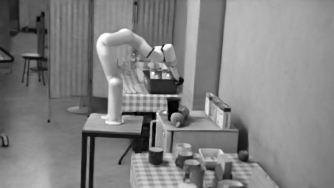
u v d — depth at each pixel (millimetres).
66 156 5104
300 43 2678
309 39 2575
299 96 2675
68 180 4534
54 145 5401
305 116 2601
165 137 3371
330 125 2347
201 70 4193
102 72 6304
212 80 4228
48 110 6151
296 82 2715
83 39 6195
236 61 3771
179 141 3371
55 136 5689
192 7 4301
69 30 6071
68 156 5107
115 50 6207
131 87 4921
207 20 4101
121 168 4867
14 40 12691
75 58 6192
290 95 2788
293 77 2754
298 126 2682
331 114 2339
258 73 3295
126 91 4704
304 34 2634
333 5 2347
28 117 6348
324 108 2405
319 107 2454
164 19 6279
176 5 6288
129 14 6072
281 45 2928
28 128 5921
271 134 3054
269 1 3135
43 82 8109
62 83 6178
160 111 3708
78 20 6110
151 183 2713
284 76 2875
